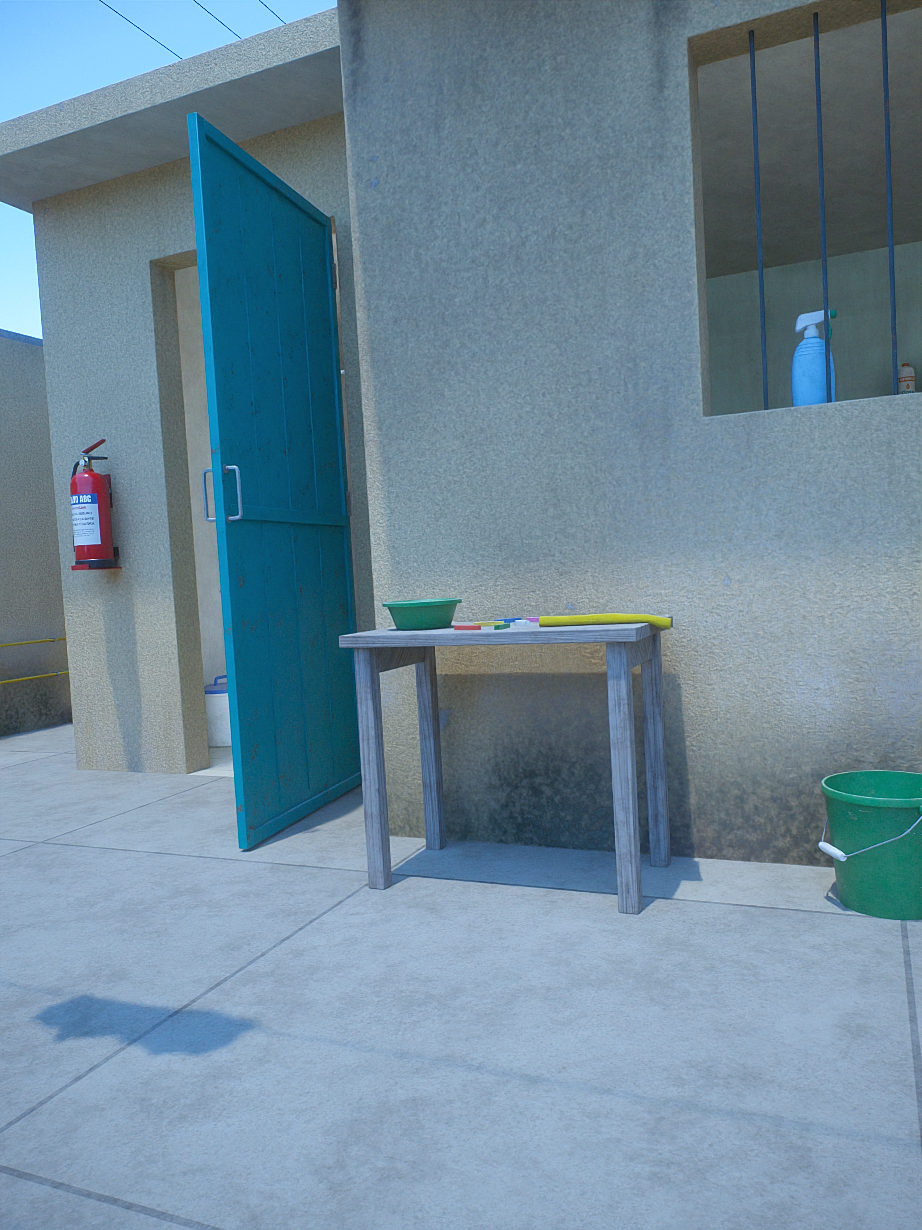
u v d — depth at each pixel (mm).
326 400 3219
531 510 2441
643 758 2368
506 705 2509
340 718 3228
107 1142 1267
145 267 3637
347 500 3319
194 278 4558
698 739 2309
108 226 3696
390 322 2567
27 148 3386
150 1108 1345
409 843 2599
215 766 3869
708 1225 1045
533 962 1768
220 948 1923
